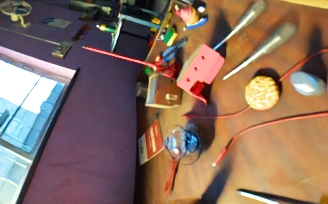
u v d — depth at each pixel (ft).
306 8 0.210
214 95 0.807
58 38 4.475
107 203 1.063
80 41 4.625
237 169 0.352
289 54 0.287
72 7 7.493
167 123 1.350
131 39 5.741
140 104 2.507
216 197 0.355
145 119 2.015
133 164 1.648
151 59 2.665
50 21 5.478
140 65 4.175
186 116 1.018
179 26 1.743
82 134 1.984
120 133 2.138
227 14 0.812
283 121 0.247
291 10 0.278
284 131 0.228
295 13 0.260
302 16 0.229
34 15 5.845
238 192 0.268
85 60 3.778
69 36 4.762
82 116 2.293
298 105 0.208
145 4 9.398
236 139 0.458
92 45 4.571
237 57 0.660
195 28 1.319
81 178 1.338
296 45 0.256
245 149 0.371
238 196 0.262
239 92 0.573
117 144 1.940
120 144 1.948
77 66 3.480
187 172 0.689
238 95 0.574
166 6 6.494
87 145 1.830
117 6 10.595
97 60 3.906
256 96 0.407
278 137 0.242
